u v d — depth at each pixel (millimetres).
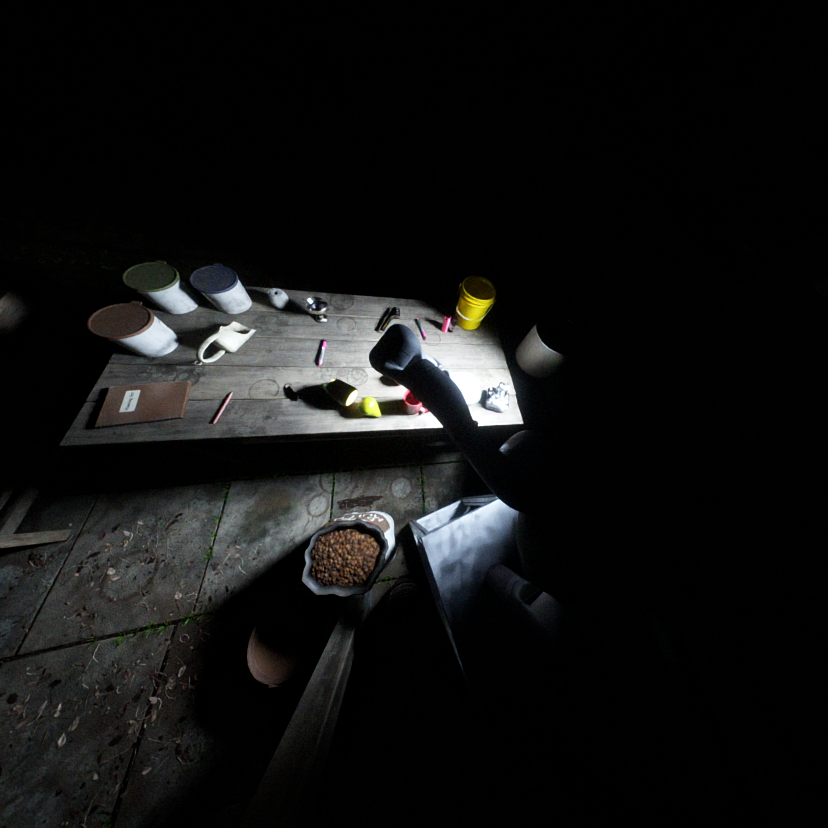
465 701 1175
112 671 1042
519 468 295
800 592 1007
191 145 2358
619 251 3313
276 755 448
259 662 969
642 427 1642
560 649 438
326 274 2255
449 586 717
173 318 937
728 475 1347
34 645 1042
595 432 1997
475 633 682
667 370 1414
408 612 1113
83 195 2081
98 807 917
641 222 3969
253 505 1359
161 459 1380
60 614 1086
